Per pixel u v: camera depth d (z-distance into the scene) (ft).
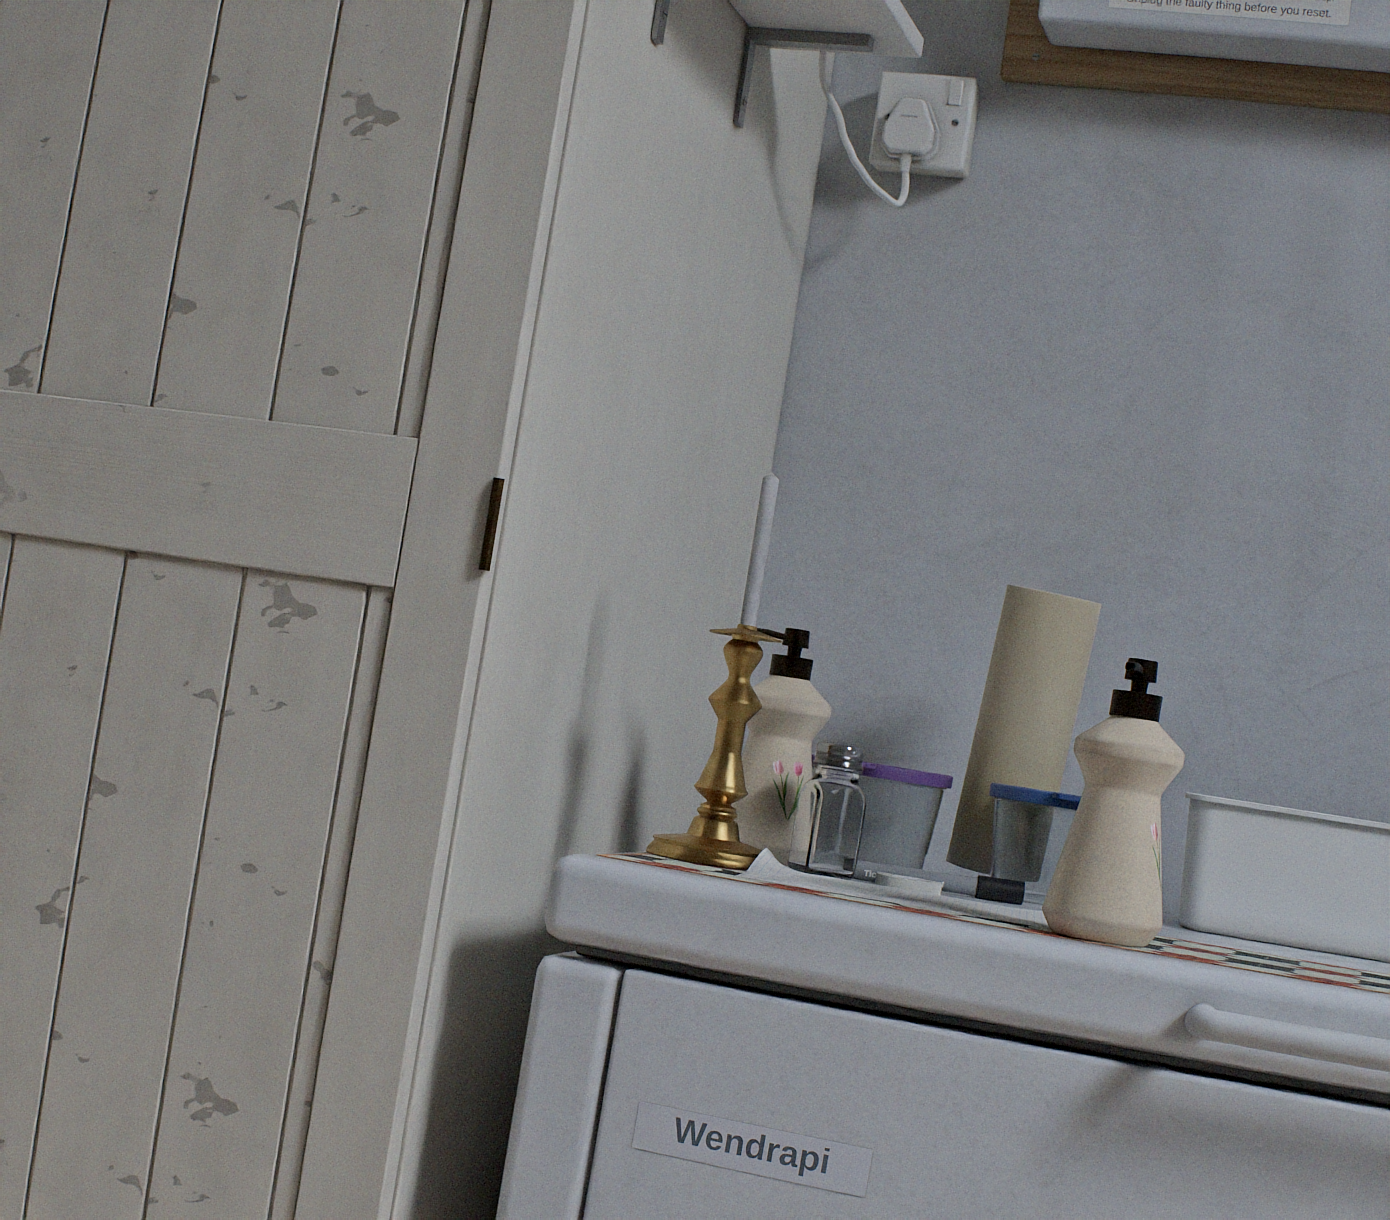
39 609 5.447
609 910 4.919
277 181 5.309
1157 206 6.687
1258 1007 4.451
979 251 6.859
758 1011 4.807
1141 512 6.648
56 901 5.380
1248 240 6.589
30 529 5.455
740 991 4.833
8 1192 5.376
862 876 5.672
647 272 5.736
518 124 5.100
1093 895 4.675
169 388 5.368
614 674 5.942
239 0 5.378
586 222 5.305
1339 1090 4.459
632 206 5.570
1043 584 6.732
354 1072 5.082
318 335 5.246
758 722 5.778
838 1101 4.737
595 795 5.943
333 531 5.186
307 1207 5.099
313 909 5.157
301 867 5.172
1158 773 4.690
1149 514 6.640
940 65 6.937
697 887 4.867
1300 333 6.522
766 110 6.461
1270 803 6.471
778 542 7.013
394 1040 5.055
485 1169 5.597
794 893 4.832
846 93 7.031
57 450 5.445
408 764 5.087
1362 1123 4.378
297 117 5.303
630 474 5.834
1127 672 4.775
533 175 5.080
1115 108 6.746
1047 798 5.773
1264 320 6.559
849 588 6.927
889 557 6.892
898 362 6.923
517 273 5.077
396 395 5.171
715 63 5.993
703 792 5.376
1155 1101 4.518
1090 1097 4.563
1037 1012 4.599
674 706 6.455
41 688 5.431
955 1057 4.661
